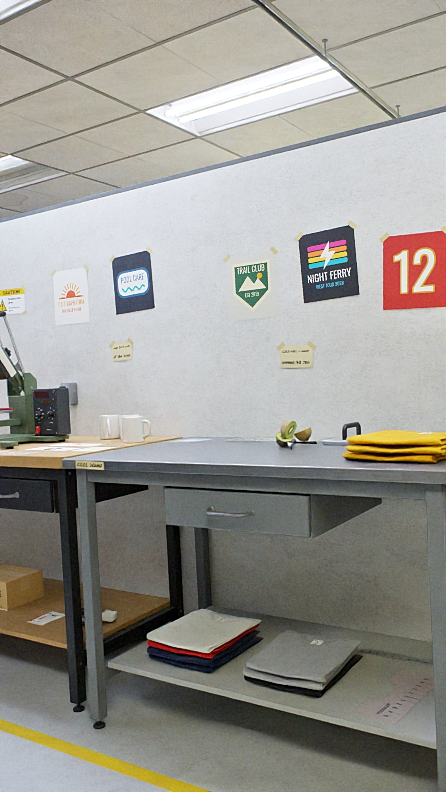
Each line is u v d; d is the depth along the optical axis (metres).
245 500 1.847
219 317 2.659
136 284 2.872
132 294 2.887
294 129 4.714
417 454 1.732
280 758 1.968
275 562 2.578
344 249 2.365
